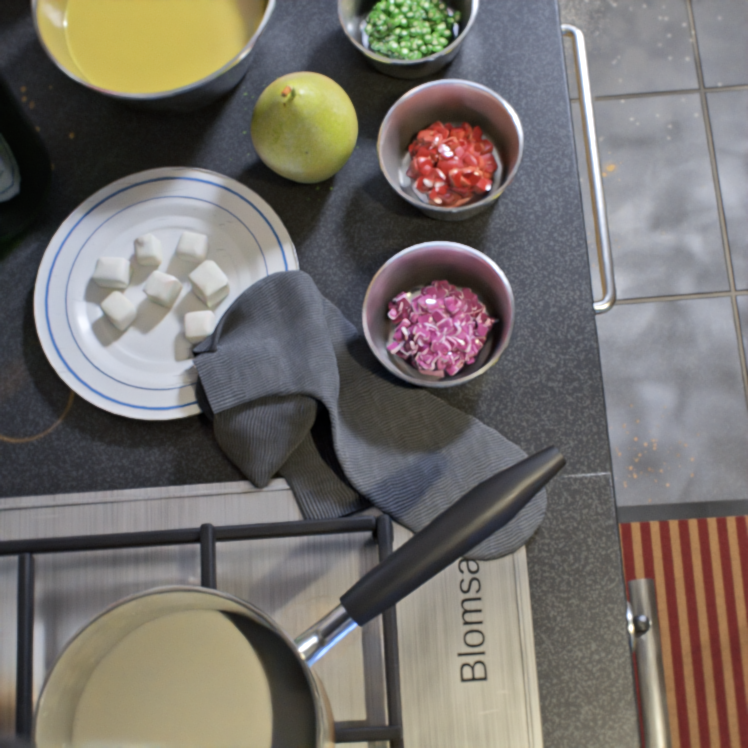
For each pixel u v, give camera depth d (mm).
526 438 826
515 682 776
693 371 1774
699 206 1845
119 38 889
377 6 906
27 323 873
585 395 831
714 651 1657
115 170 903
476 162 860
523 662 778
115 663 721
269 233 867
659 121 1888
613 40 1933
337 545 808
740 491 1721
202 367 823
